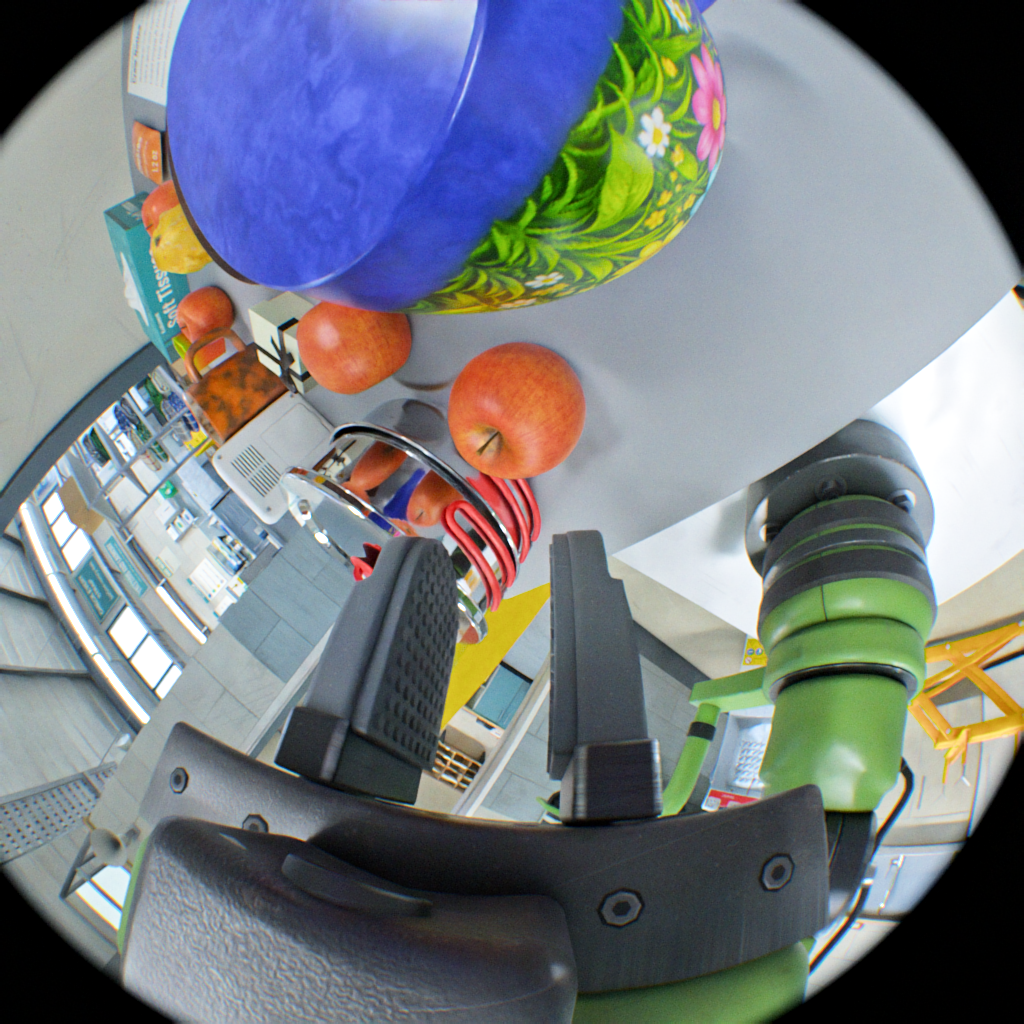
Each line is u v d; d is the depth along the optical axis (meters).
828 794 0.069
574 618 0.053
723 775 0.940
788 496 0.186
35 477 0.304
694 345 0.115
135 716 1.890
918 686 0.065
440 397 0.225
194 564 3.772
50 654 1.954
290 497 0.231
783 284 0.075
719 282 0.091
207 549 3.761
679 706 1.595
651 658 1.669
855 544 0.120
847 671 0.099
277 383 0.309
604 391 0.157
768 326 0.089
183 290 0.290
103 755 1.694
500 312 0.155
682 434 0.147
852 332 0.066
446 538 0.188
